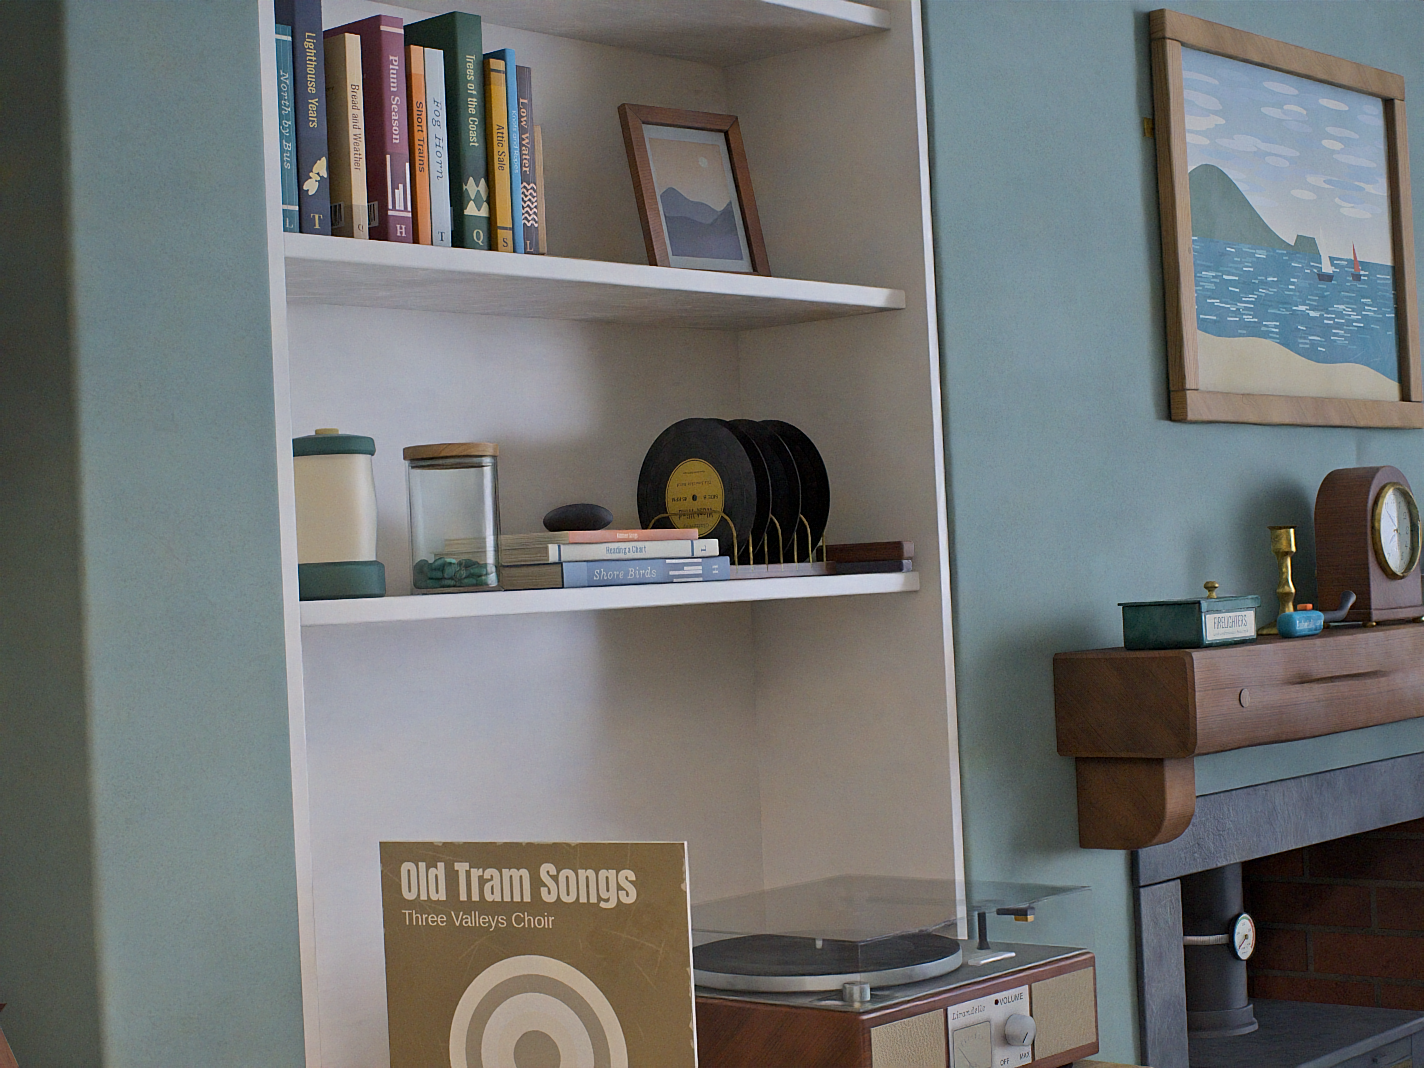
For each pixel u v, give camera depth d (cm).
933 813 274.9
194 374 197.4
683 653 283.0
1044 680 286.8
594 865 215.0
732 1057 240.8
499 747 260.5
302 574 216.9
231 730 198.5
